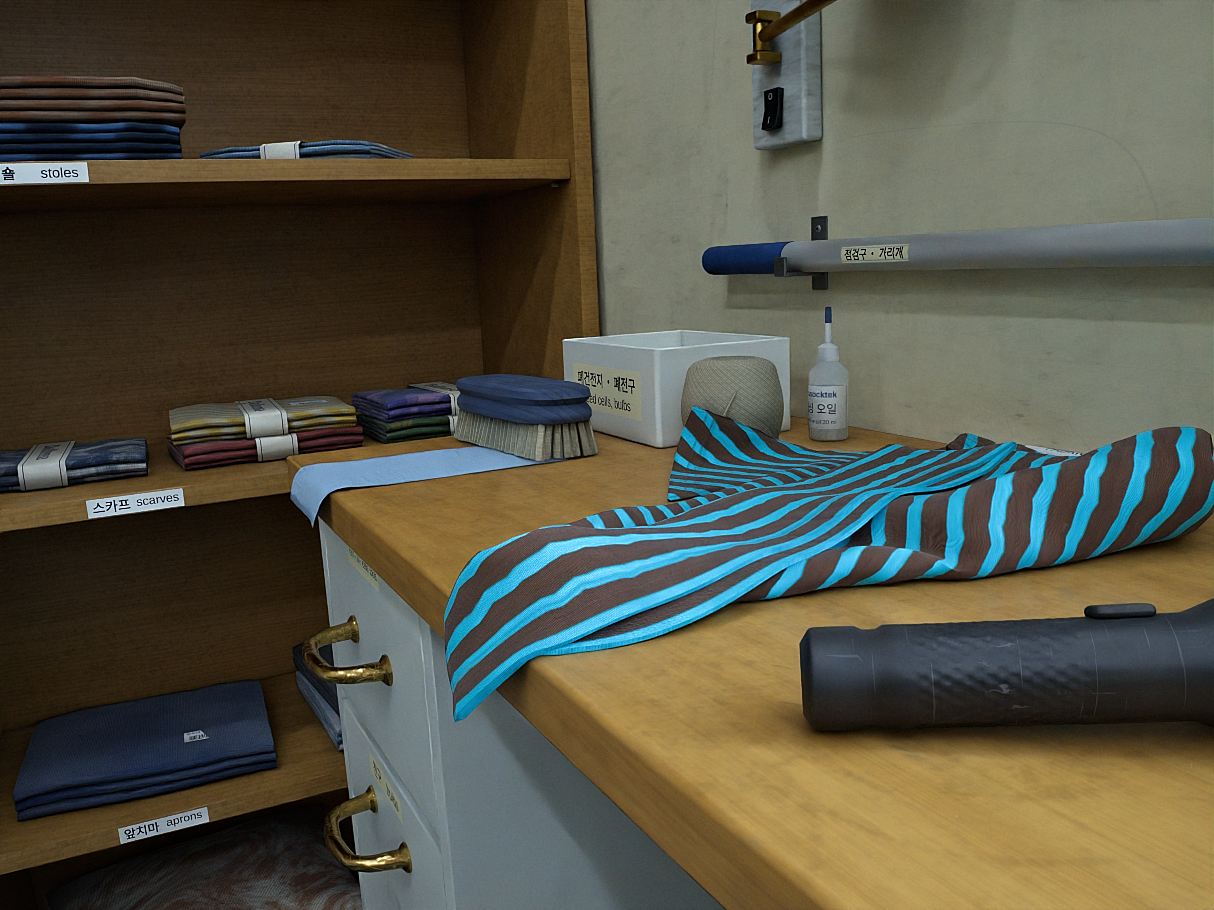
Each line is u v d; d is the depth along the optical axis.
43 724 1.185
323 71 1.296
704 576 0.386
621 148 1.086
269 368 1.324
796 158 0.826
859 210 0.768
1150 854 0.218
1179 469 0.417
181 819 1.035
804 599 0.399
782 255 0.807
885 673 0.270
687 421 0.656
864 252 0.721
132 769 1.053
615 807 0.617
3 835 0.992
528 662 0.353
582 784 0.603
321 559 1.397
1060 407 0.627
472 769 0.566
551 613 0.362
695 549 0.406
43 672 1.249
